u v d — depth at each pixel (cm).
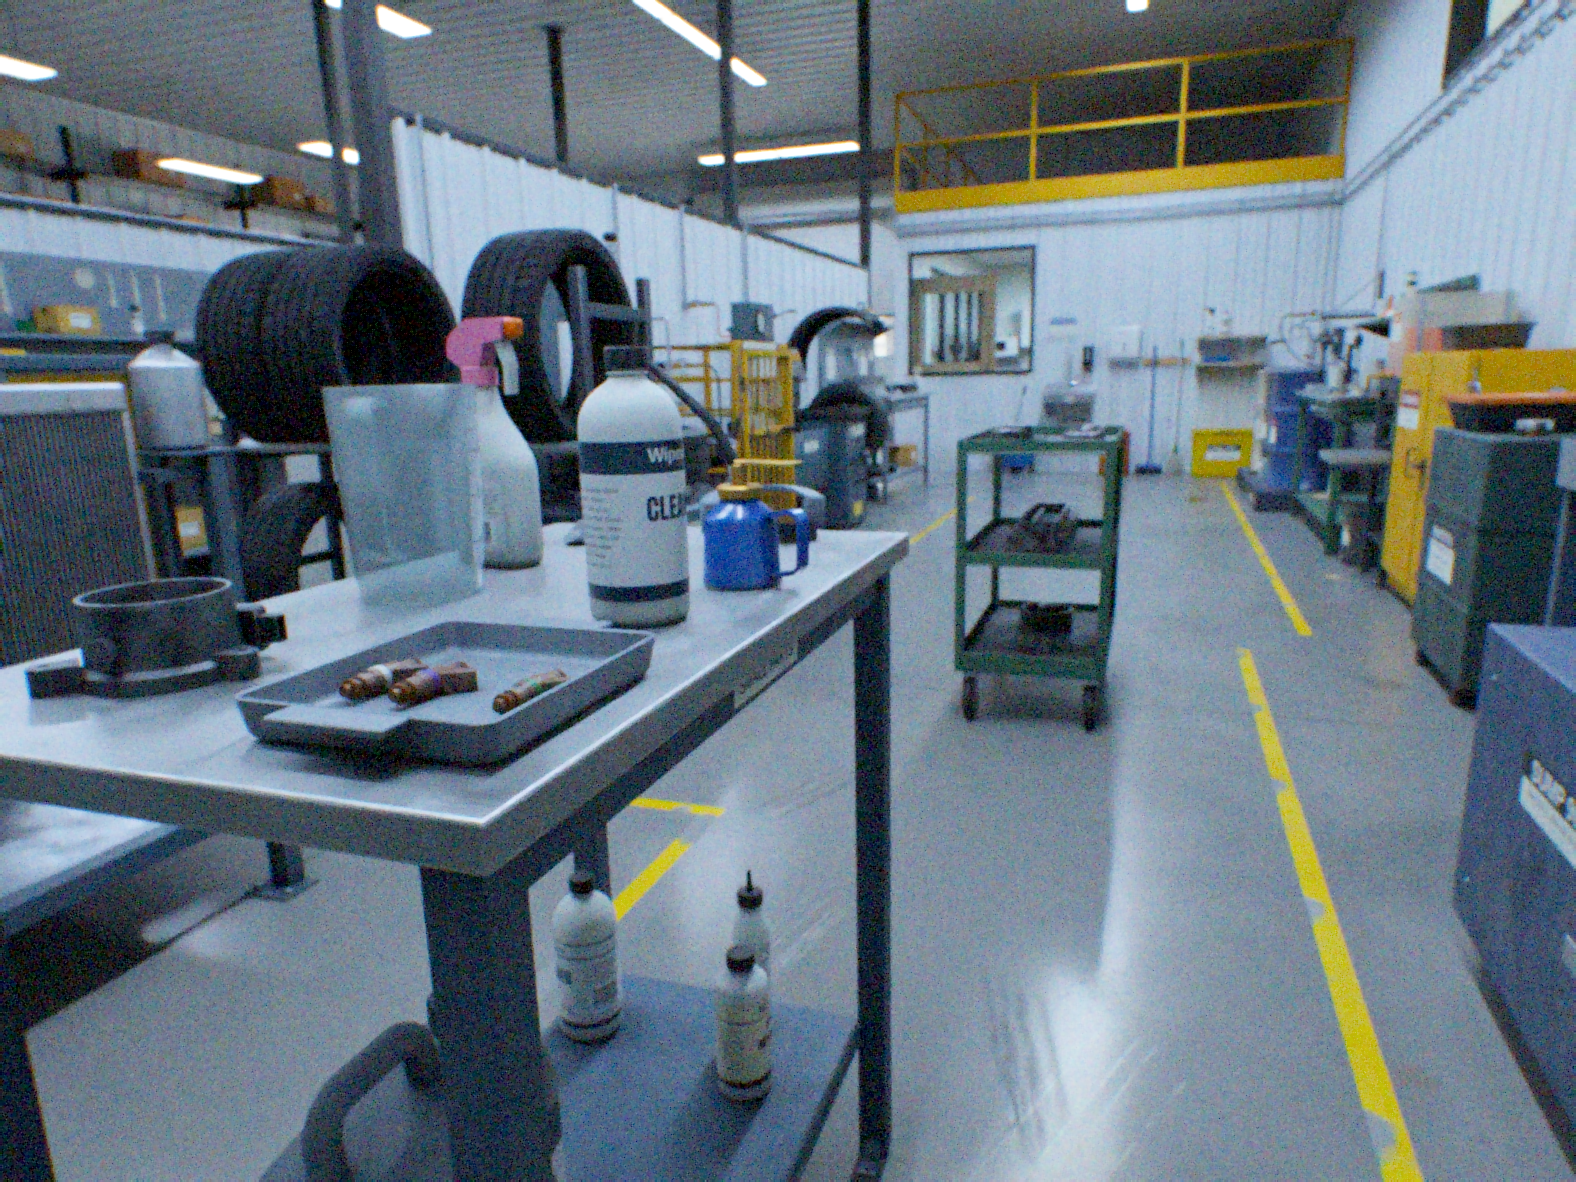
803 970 192.6
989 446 303.6
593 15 983.7
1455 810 254.1
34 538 184.9
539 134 1452.5
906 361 1125.7
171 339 206.0
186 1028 180.3
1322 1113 153.1
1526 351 367.2
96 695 68.9
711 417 99.1
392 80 1179.2
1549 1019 146.1
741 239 693.7
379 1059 78.5
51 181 1209.2
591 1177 115.4
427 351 376.8
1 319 539.5
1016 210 1053.3
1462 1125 150.3
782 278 770.9
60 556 189.4
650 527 81.9
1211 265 1006.4
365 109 366.3
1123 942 199.4
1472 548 315.0
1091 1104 156.0
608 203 524.7
